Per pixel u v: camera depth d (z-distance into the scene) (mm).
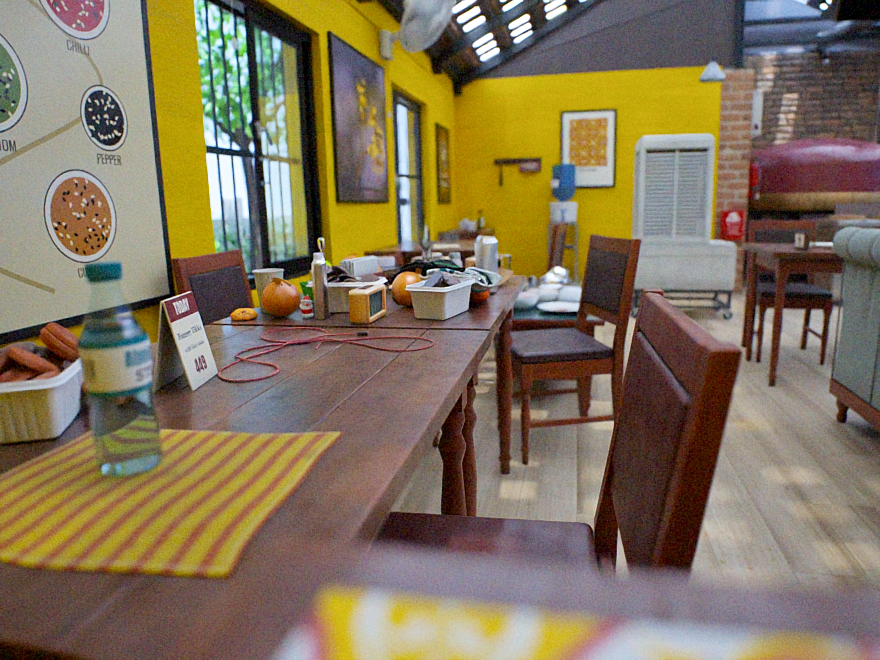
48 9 1484
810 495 2016
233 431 709
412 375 928
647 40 6154
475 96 6635
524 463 2347
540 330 2653
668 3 6035
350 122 3591
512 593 183
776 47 8327
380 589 187
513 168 6706
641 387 834
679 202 4930
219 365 1018
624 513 853
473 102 6653
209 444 667
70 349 761
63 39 1537
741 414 2818
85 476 589
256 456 633
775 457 2331
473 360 1034
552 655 154
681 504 594
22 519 504
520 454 2451
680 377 651
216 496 544
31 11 1435
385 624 168
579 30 6281
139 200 1852
